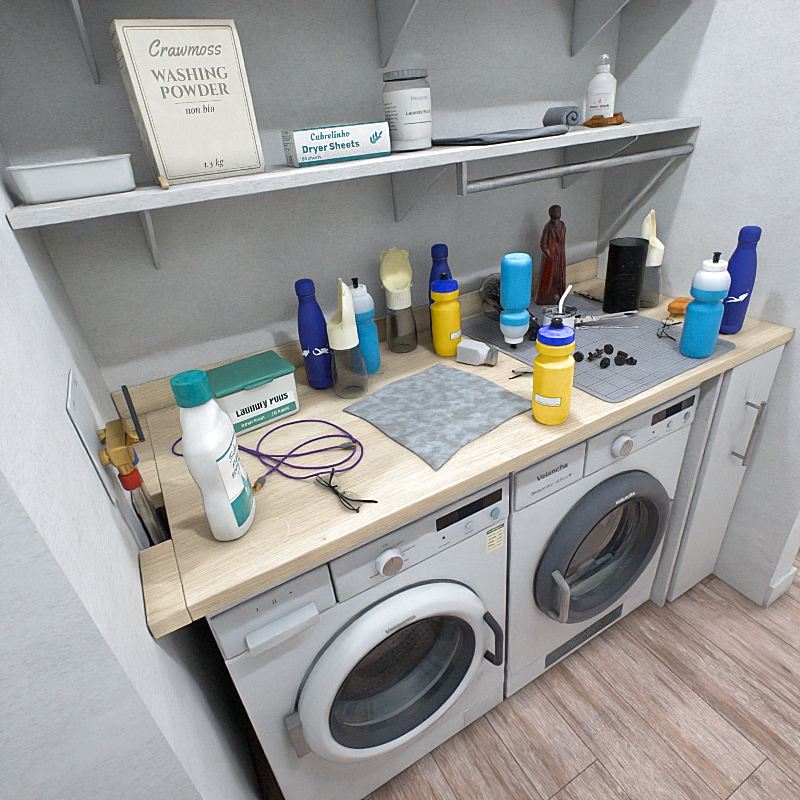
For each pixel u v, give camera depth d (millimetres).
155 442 1058
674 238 1471
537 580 1201
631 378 1109
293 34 1036
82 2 864
